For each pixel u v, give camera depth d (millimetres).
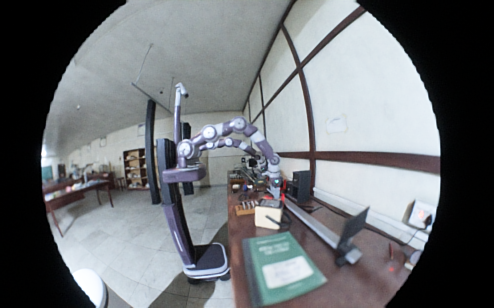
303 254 278
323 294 117
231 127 557
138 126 3624
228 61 1528
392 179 206
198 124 4031
